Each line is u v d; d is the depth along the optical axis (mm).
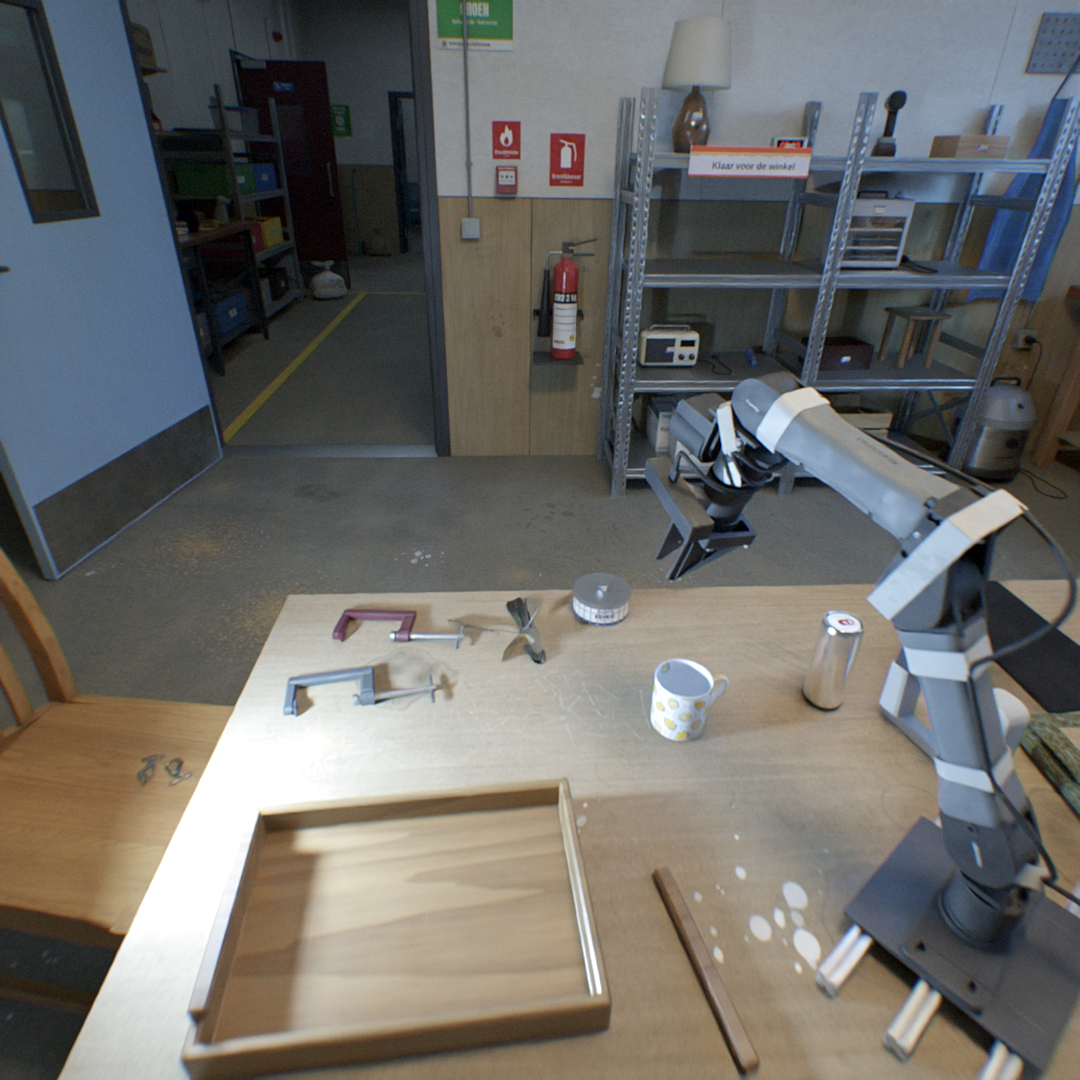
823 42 2734
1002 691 834
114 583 2420
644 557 2643
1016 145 2956
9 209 2135
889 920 700
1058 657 1120
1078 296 3153
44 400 2314
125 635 2162
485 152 2850
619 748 936
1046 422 3417
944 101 2859
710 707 1009
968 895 663
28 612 1162
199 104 5861
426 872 760
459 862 771
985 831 632
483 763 908
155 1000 647
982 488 617
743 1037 615
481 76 2721
